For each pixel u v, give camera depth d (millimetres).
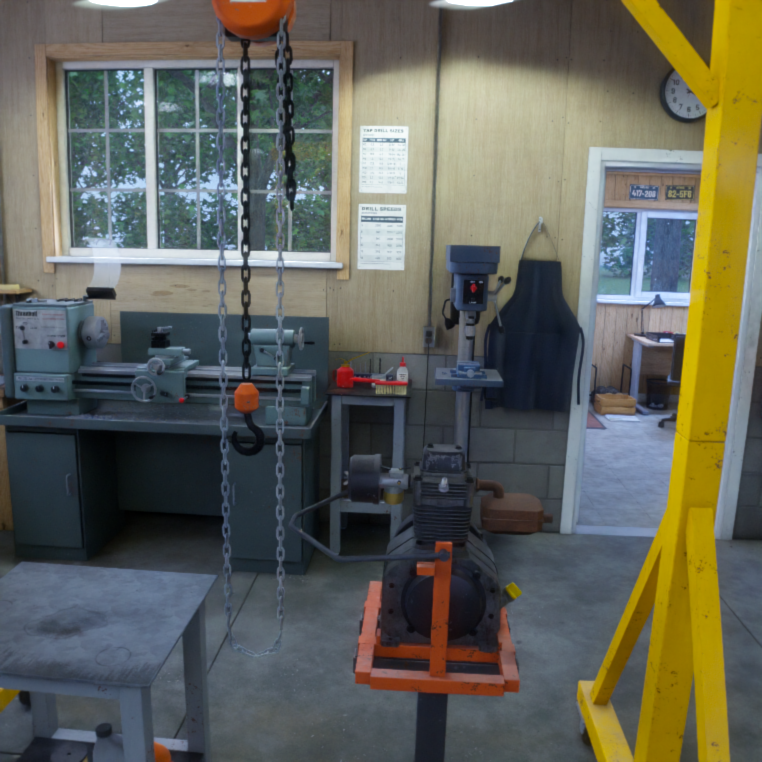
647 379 7302
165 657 1496
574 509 3968
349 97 3612
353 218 3740
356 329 3852
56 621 1618
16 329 3365
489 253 3049
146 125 3786
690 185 7129
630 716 2401
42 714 1916
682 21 3449
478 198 3680
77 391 3433
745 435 3815
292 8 1389
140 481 3801
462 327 3455
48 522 3430
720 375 1414
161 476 3787
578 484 3939
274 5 1307
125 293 3895
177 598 1750
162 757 1840
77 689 1449
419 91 3597
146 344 3785
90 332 3413
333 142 3743
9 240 3878
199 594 1774
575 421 3860
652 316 7406
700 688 1356
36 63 3673
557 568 3548
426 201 3700
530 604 3178
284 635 2874
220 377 1473
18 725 2257
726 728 1317
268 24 1322
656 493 4687
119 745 1645
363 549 3722
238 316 3724
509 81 3559
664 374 7352
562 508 3959
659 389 7133
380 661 1516
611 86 3531
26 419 3285
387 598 1503
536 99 3568
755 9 1279
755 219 3608
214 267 3836
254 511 3348
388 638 1514
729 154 1332
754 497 3890
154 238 3901
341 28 3560
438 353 3849
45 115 3723
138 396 3380
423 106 3610
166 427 3248
